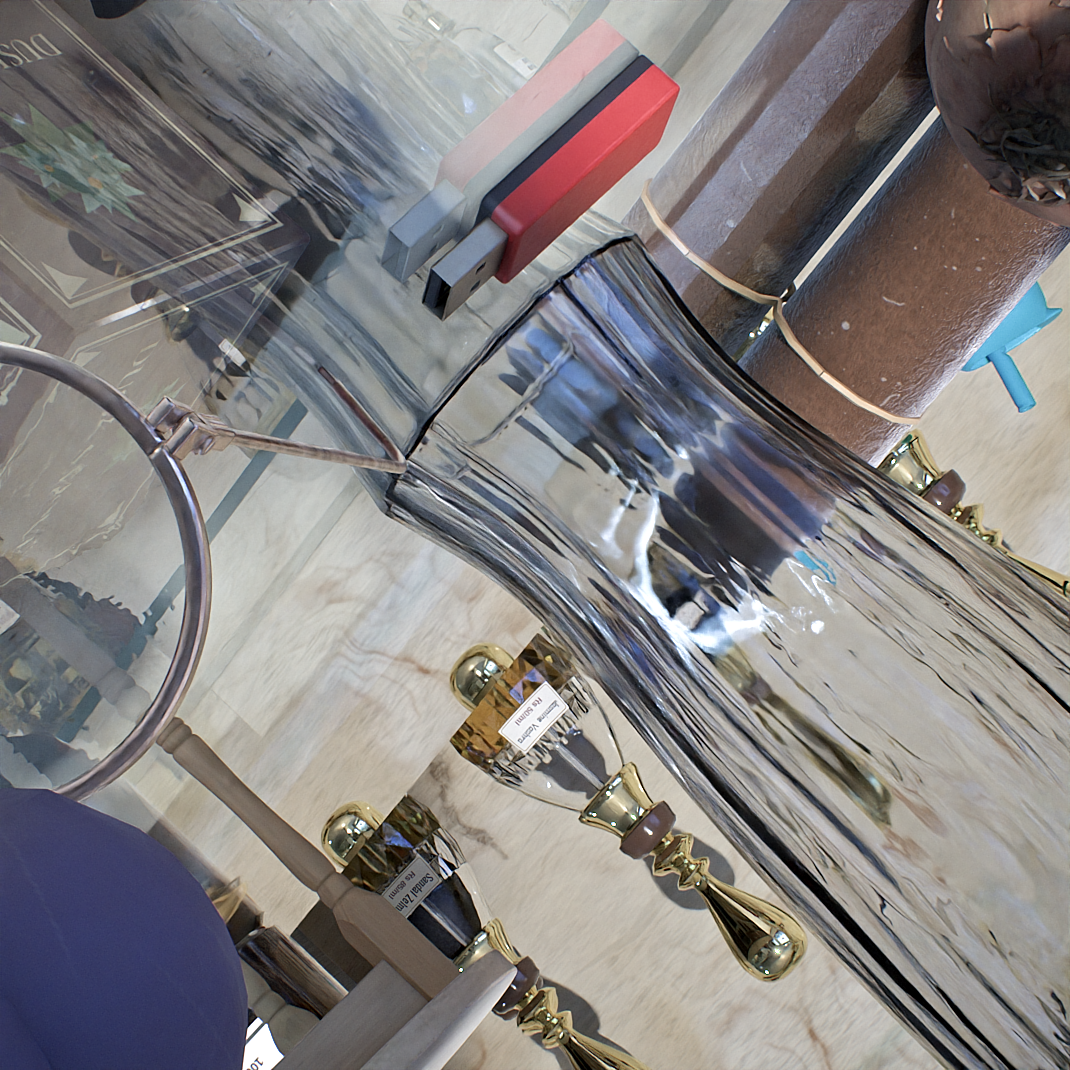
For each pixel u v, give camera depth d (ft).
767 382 2.382
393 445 1.349
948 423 5.615
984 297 2.314
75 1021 0.229
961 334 2.335
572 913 6.169
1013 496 5.599
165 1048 0.235
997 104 1.803
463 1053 6.349
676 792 6.013
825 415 2.365
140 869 0.242
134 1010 0.234
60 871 0.237
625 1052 6.196
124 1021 0.233
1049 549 5.596
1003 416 5.571
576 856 6.134
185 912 0.242
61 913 0.234
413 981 1.610
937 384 2.371
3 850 0.238
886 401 2.359
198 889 0.249
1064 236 2.305
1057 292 5.477
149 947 0.237
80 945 0.233
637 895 6.101
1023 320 4.915
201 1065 0.239
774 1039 6.056
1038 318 4.942
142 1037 0.234
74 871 0.238
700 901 6.048
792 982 6.011
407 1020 1.605
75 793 0.933
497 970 1.619
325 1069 1.581
